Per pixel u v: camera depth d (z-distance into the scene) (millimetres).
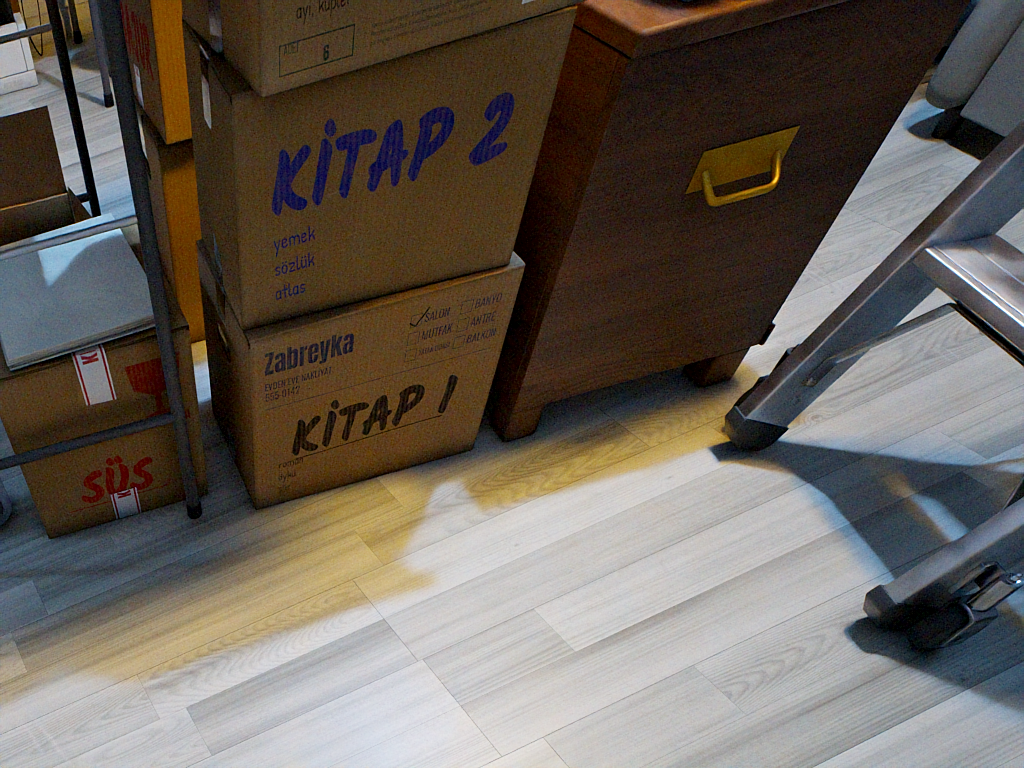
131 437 1101
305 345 965
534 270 1002
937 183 1412
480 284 953
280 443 1094
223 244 932
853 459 1092
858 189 1436
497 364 1150
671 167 874
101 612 1133
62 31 1214
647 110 812
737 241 983
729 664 946
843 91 848
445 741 943
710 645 964
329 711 989
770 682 926
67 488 1151
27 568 1204
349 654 1032
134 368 1007
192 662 1061
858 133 896
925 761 850
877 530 1022
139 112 1246
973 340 1185
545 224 956
